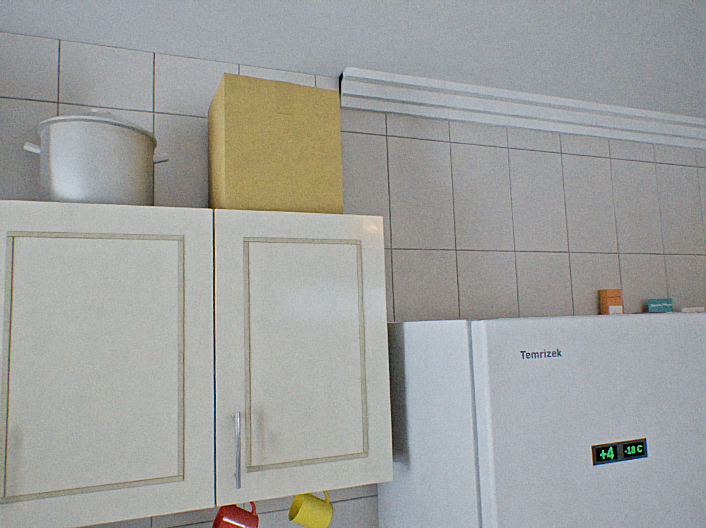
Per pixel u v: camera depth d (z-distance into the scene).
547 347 1.162
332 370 1.345
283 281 1.326
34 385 1.117
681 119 2.257
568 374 1.174
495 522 1.073
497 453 1.090
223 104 1.355
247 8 1.401
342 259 1.387
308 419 1.310
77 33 1.491
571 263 2.068
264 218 1.327
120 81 1.561
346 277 1.385
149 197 1.349
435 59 1.708
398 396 1.499
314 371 1.328
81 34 1.496
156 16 1.423
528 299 1.979
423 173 1.882
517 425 1.114
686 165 2.355
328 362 1.343
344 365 1.357
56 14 1.399
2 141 1.438
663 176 2.295
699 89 2.006
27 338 1.122
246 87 1.373
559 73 1.835
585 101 2.079
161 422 1.194
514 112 1.996
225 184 1.323
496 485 1.081
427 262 1.849
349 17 1.458
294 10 1.417
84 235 1.179
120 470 1.155
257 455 1.258
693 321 1.324
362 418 1.358
